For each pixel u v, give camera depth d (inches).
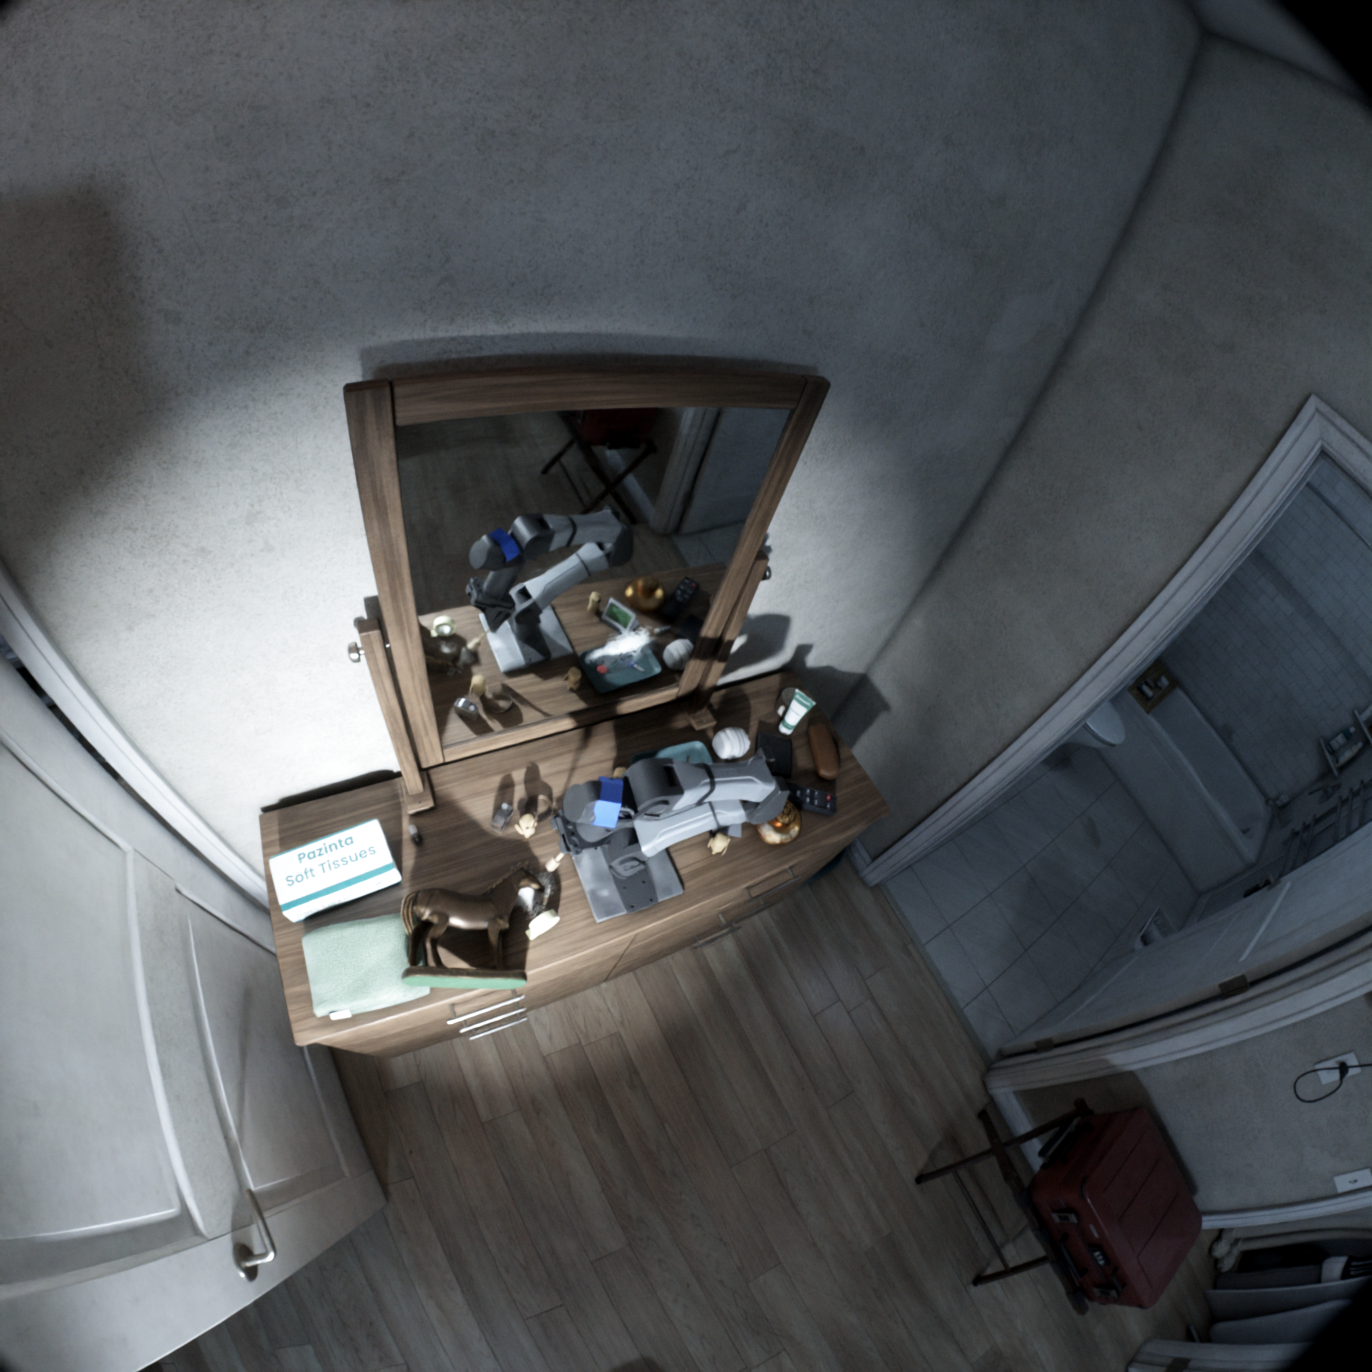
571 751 50.08
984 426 43.34
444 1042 59.44
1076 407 40.02
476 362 23.67
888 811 51.92
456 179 16.76
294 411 21.27
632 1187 52.20
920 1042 67.88
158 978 27.11
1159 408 33.17
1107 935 82.54
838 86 17.64
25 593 19.11
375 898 38.50
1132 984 58.08
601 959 47.67
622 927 40.96
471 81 13.76
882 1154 57.27
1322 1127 21.08
